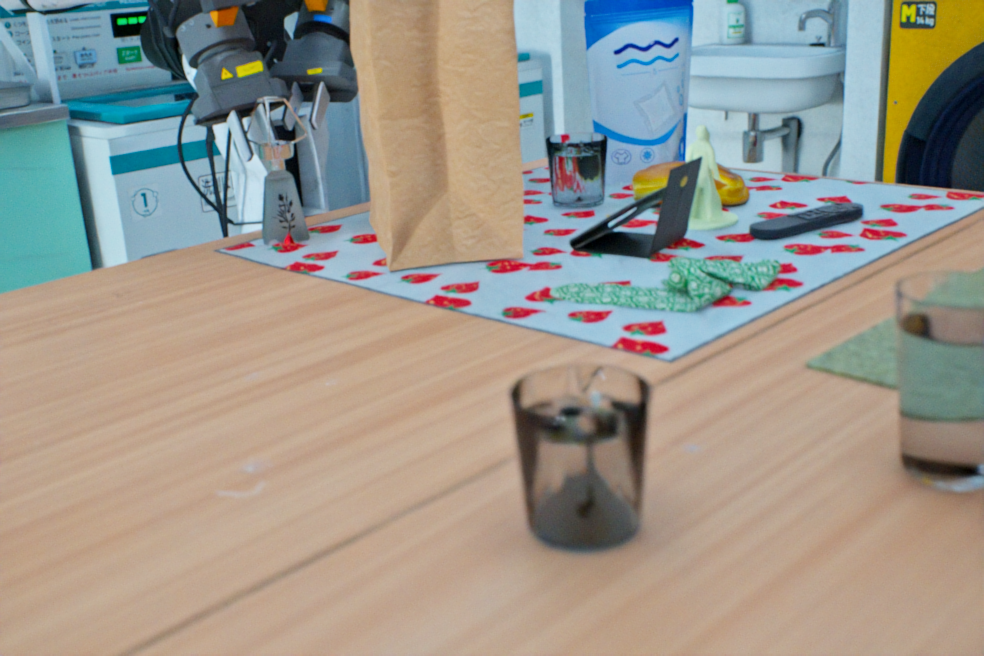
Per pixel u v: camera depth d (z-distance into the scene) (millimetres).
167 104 2522
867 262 1193
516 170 1248
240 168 1785
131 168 2431
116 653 585
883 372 887
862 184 1558
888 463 746
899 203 1440
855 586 608
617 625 585
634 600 607
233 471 787
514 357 976
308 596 628
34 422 892
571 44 3356
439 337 1037
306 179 1839
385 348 1016
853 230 1321
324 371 968
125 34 2824
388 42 1178
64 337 1096
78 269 2498
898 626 571
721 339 992
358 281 1227
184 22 1384
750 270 1137
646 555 650
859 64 2712
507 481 750
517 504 718
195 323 1117
